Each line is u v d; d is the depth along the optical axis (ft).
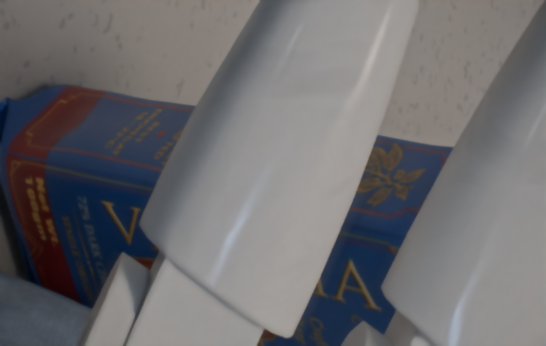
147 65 1.002
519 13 1.358
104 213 0.826
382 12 0.334
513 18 1.351
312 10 0.333
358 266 0.694
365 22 0.334
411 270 0.364
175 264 0.338
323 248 0.344
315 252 0.342
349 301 0.708
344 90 0.335
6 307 0.767
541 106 0.354
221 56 1.057
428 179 0.696
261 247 0.336
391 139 0.736
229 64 0.342
